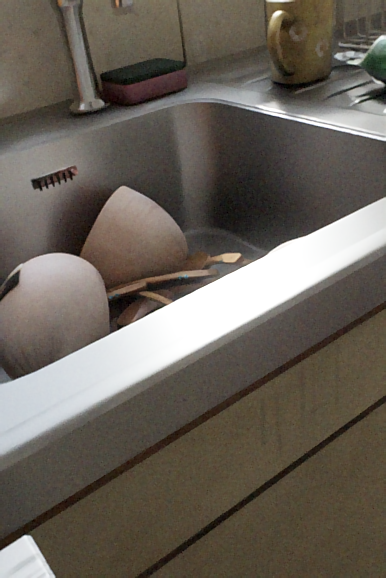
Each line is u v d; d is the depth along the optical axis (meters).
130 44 0.749
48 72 0.701
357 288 0.337
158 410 0.276
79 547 0.325
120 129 0.659
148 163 0.694
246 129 0.649
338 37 0.894
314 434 0.432
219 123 0.684
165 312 0.312
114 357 0.284
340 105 0.613
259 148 0.641
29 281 0.478
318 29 0.664
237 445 0.378
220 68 0.811
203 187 0.733
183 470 0.355
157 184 0.710
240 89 0.698
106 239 0.598
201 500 0.378
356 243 0.349
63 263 0.493
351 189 0.551
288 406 0.396
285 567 0.500
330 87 0.679
